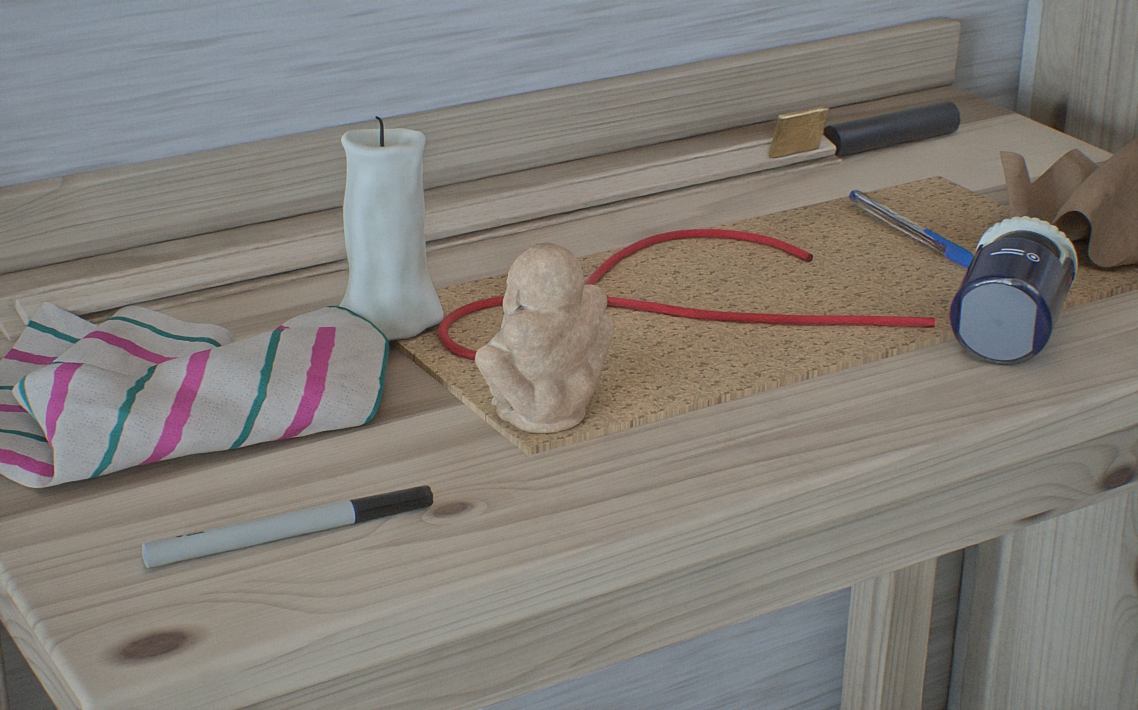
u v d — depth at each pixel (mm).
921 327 1172
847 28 1525
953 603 1845
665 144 1450
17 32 1205
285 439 1053
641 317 1181
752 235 1279
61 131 1242
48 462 1015
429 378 1117
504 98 1384
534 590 951
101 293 1177
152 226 1272
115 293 1179
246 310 1194
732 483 1017
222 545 947
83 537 965
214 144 1297
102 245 1260
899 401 1098
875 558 1137
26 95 1222
